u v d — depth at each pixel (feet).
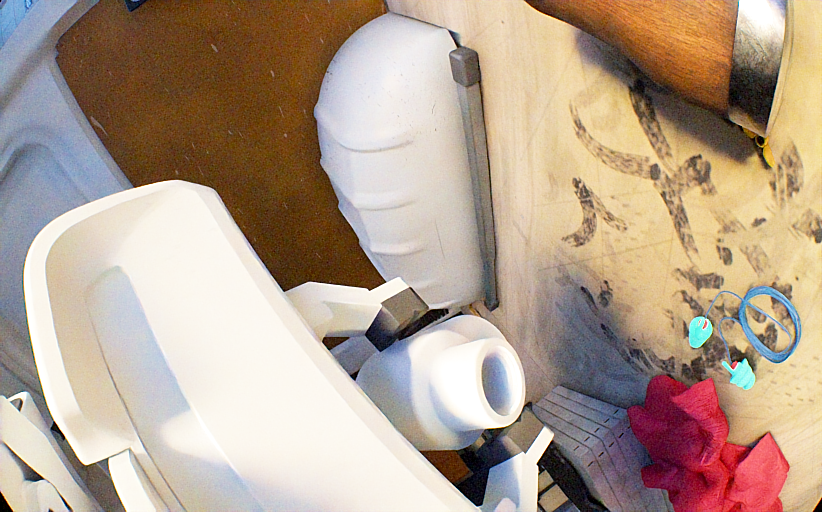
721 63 0.330
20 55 0.723
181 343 0.244
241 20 1.596
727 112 0.408
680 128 0.838
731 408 1.030
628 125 1.028
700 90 0.414
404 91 1.721
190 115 1.792
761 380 0.827
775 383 0.748
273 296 0.315
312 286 0.372
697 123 0.769
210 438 0.213
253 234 2.554
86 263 0.232
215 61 1.678
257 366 0.263
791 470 0.579
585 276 1.759
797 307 0.610
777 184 0.583
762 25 0.225
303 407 0.256
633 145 1.056
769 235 0.671
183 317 0.259
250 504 0.192
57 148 1.327
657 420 1.560
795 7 0.233
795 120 0.437
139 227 0.289
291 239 2.765
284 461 0.220
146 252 0.278
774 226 0.641
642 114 0.947
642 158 1.049
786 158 0.519
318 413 0.258
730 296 0.910
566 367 2.571
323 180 2.574
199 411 0.217
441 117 1.834
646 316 1.431
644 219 1.185
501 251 2.558
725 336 0.987
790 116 0.449
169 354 0.233
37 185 1.371
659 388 1.479
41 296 0.167
